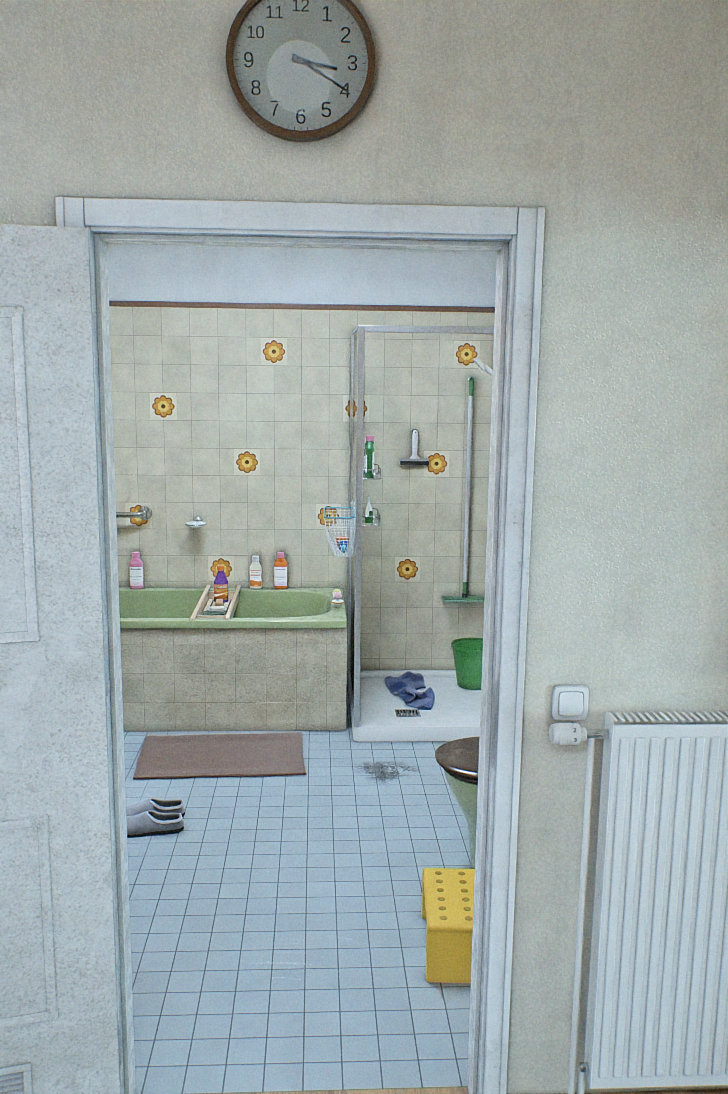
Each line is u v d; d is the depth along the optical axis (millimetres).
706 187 1956
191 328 5141
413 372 5242
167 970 2868
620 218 1959
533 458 2021
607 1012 2183
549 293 1978
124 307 5104
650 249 1973
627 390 2022
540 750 2157
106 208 1893
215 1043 2559
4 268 1819
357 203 1927
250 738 4665
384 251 5130
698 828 2117
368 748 4584
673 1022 2199
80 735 2017
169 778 4207
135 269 5082
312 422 5263
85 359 1890
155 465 5261
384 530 5391
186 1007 2703
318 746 4600
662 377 2021
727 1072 2227
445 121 1908
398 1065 2487
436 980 2828
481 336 5227
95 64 1856
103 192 1899
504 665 2104
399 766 4379
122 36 1850
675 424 2040
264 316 5149
